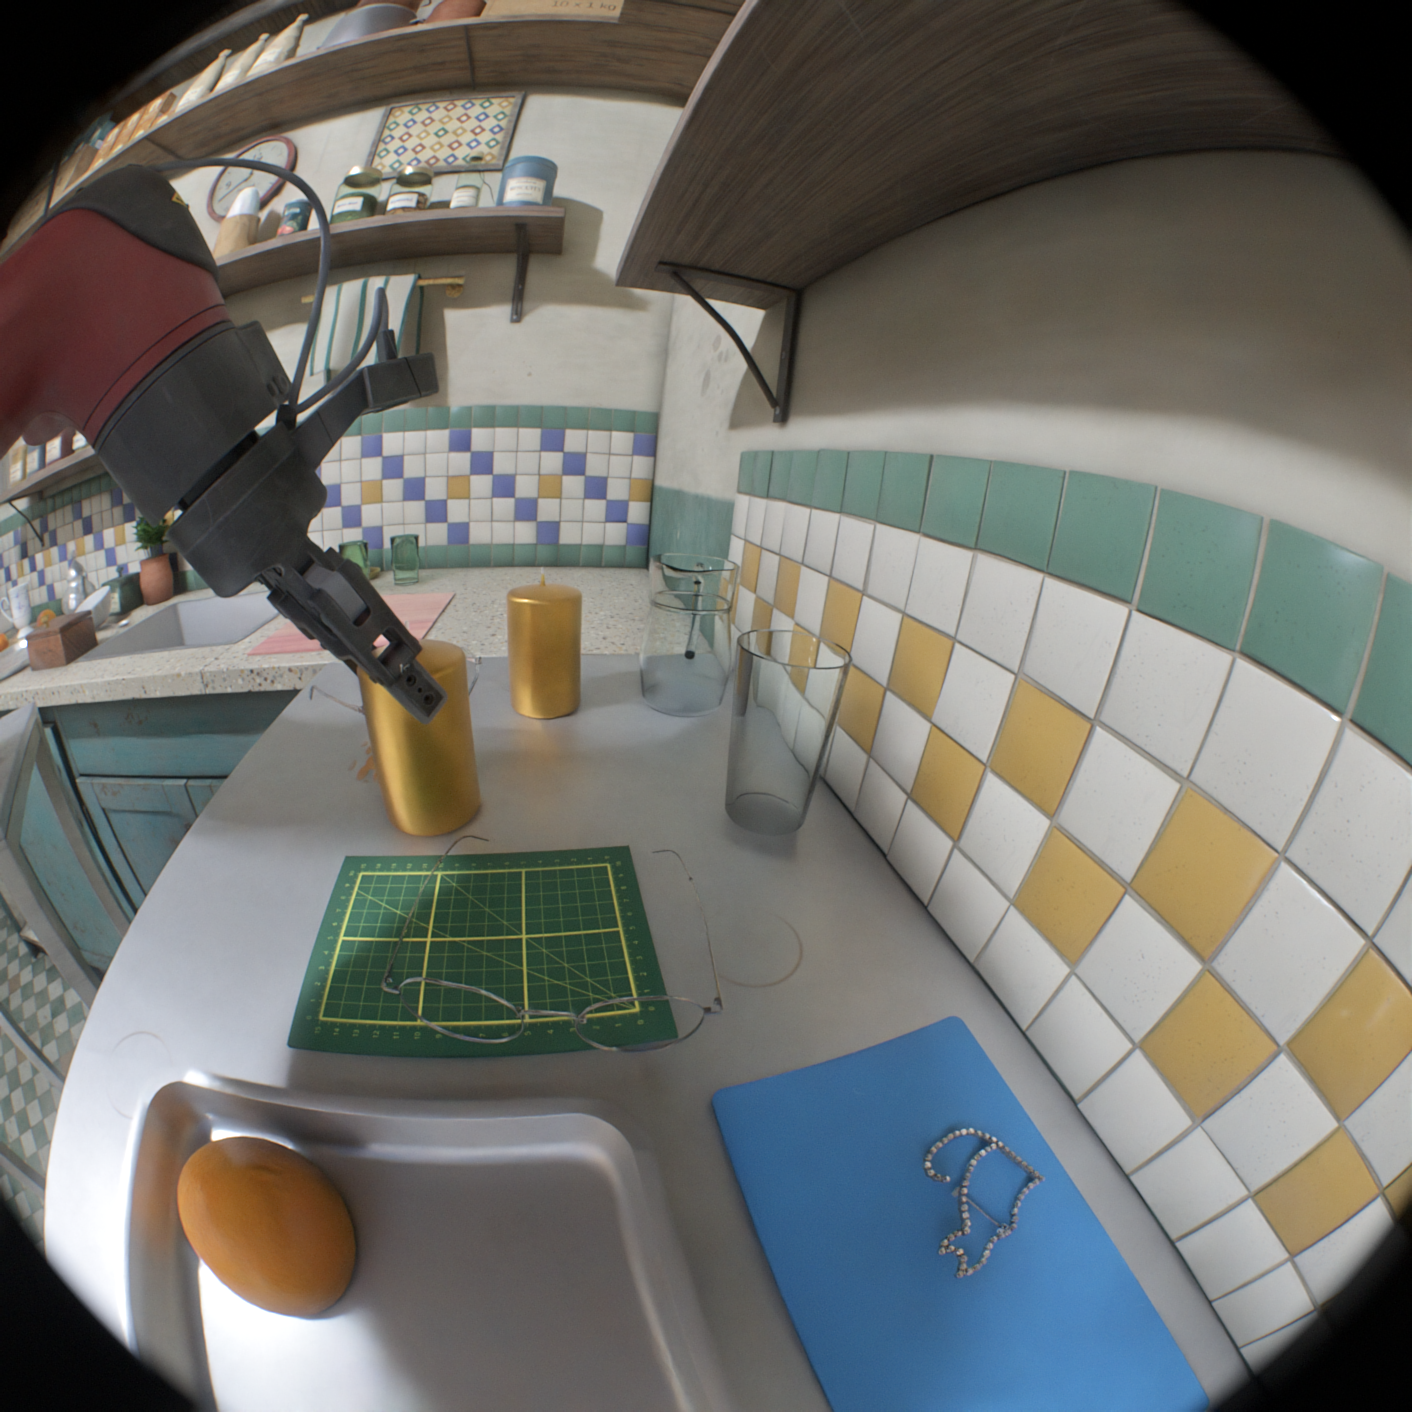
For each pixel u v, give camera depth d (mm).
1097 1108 146
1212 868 122
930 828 284
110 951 570
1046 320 171
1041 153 110
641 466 1051
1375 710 62
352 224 498
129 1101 81
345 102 373
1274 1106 66
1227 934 112
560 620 423
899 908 287
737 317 558
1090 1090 156
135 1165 50
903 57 78
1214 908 119
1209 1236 60
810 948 256
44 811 413
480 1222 113
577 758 403
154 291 65
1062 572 190
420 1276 86
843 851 333
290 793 305
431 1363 55
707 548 717
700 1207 134
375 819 301
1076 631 185
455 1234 106
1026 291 176
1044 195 138
